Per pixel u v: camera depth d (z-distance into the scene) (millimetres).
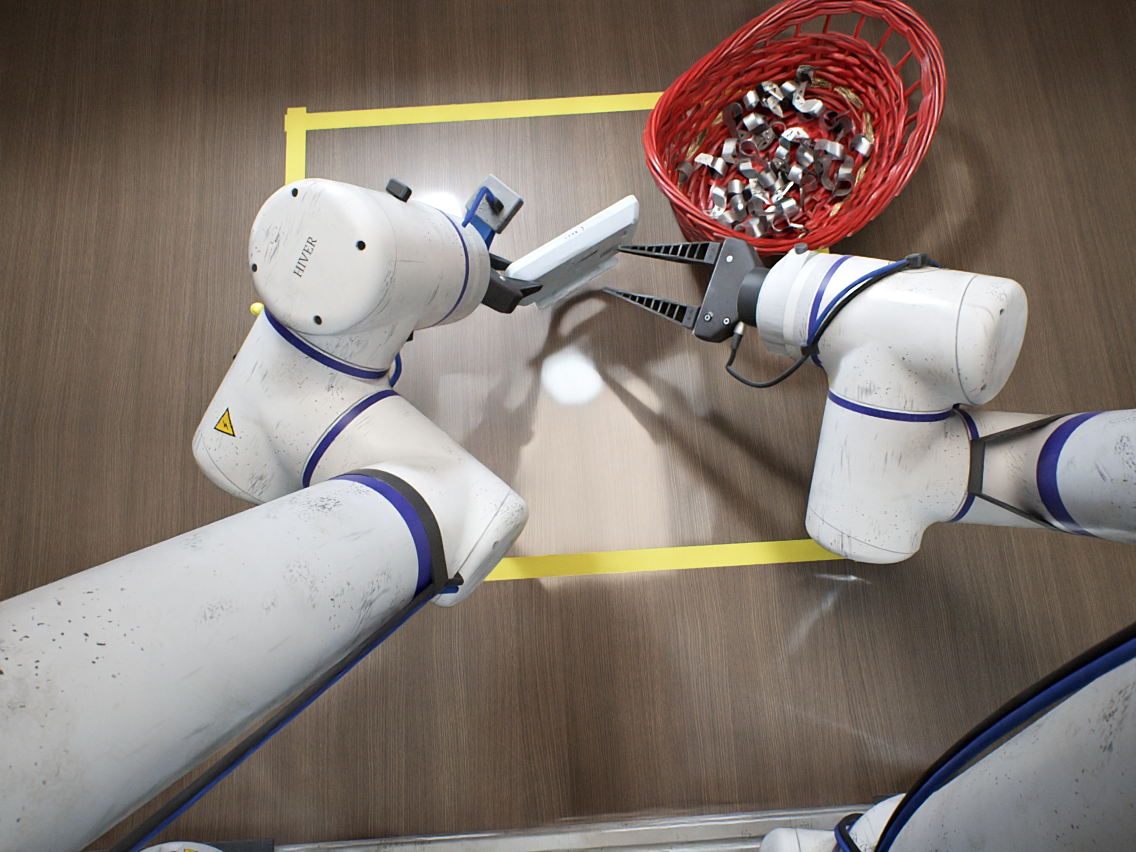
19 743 261
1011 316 612
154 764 309
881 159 1003
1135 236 1053
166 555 360
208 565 362
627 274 1032
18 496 953
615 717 897
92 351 1000
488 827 868
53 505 951
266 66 1105
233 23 1122
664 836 830
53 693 276
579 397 990
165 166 1065
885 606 931
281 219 516
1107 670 265
